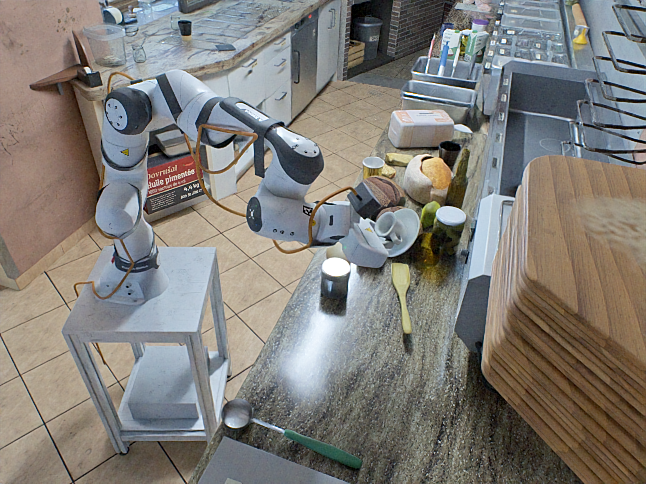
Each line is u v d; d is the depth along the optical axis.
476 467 0.972
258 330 2.365
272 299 2.530
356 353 1.181
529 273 0.506
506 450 1.002
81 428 1.939
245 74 3.012
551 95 2.052
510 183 1.664
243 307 2.479
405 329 1.193
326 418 1.043
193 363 1.519
